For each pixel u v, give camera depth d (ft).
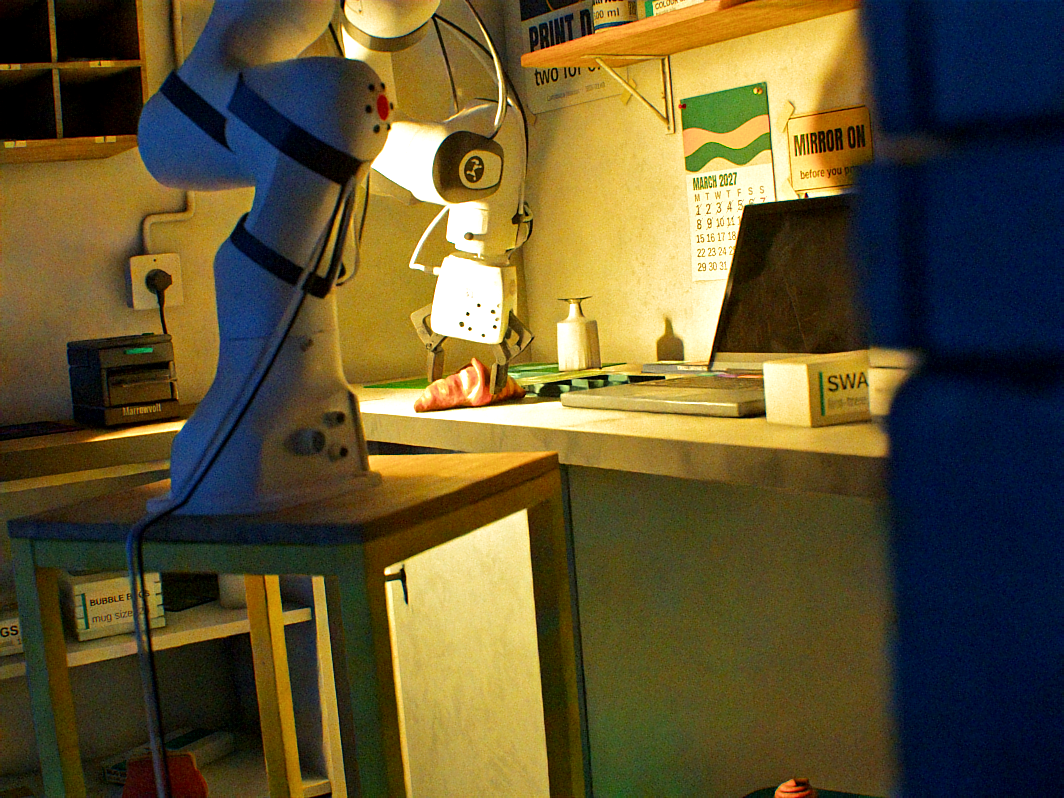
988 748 0.981
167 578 7.742
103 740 7.564
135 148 7.612
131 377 6.690
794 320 5.895
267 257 4.284
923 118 0.994
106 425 6.636
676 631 5.805
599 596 5.601
